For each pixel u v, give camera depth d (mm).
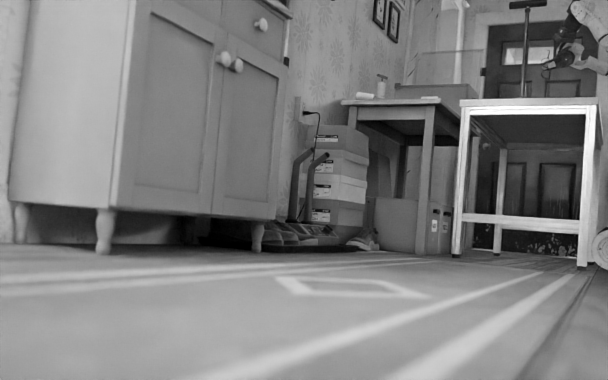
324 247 2269
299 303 741
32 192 1405
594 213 3667
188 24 1477
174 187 1473
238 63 1624
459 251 2898
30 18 1460
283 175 2681
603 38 3020
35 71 1435
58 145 1380
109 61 1331
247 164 1761
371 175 3556
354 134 2793
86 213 1666
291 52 2687
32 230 1513
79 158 1347
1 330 449
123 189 1309
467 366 464
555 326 736
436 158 5273
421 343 544
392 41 3867
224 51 1616
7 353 384
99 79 1340
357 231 2887
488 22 5513
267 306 692
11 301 582
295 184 2479
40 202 1391
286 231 2128
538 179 5229
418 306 815
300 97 2724
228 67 1636
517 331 666
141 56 1337
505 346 565
